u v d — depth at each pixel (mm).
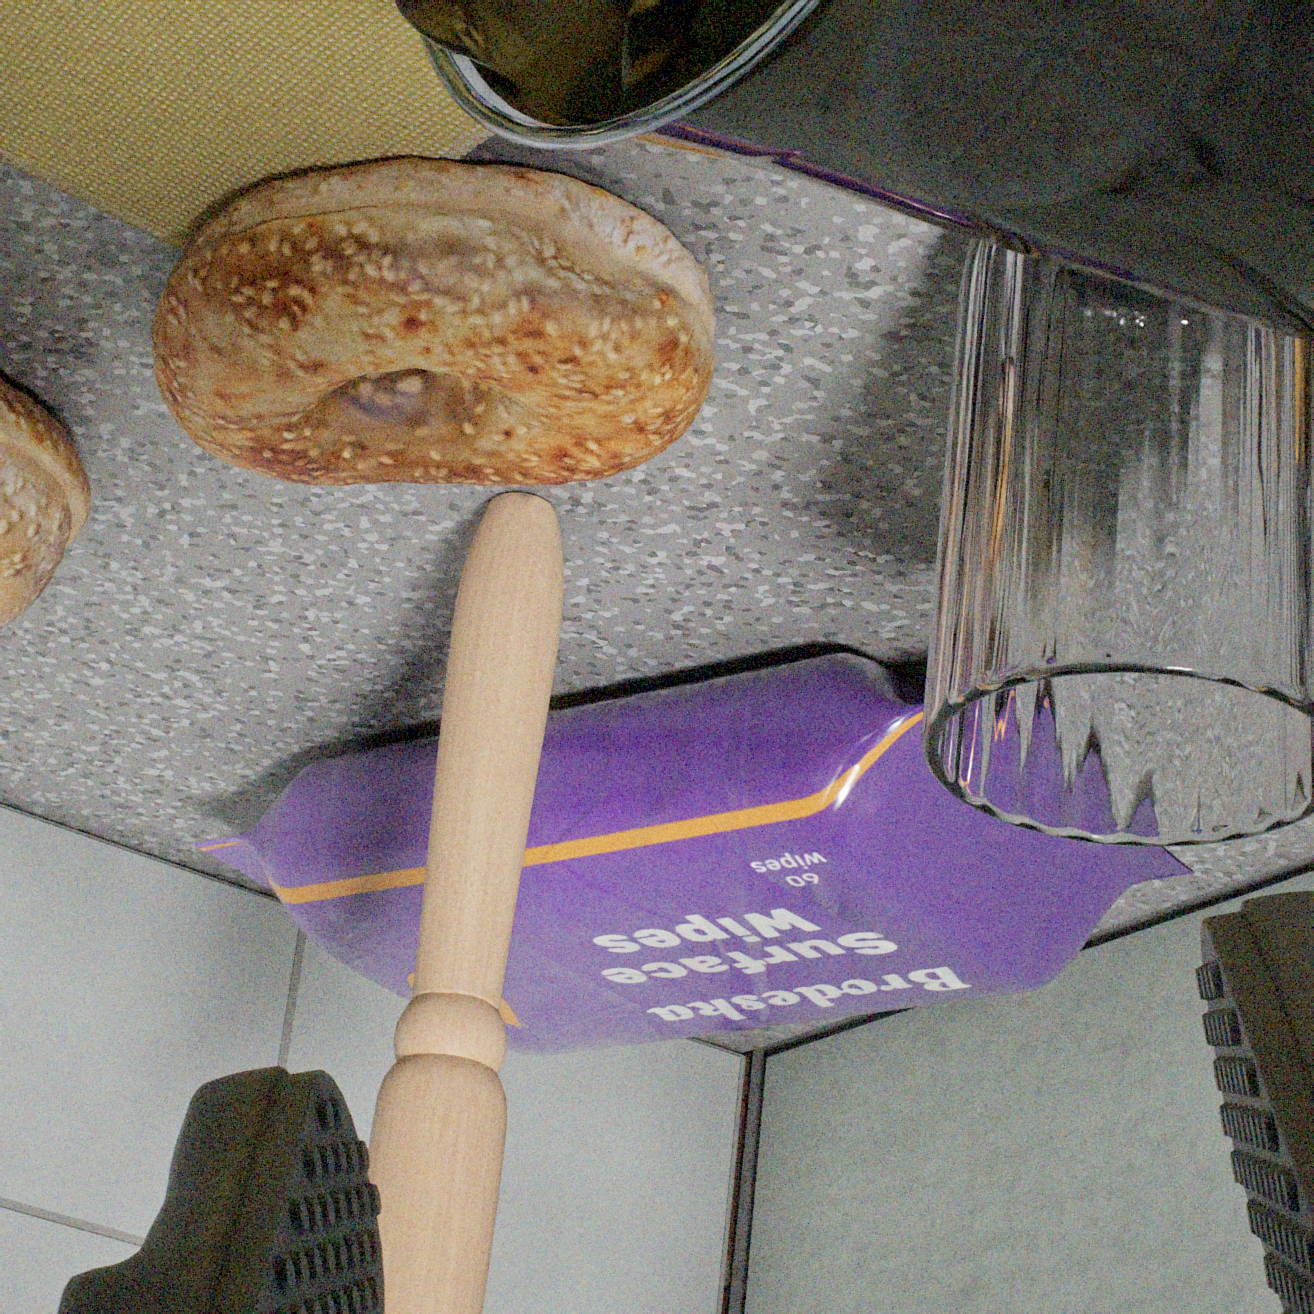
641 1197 871
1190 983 768
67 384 594
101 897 799
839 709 637
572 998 726
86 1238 765
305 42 486
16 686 725
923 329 547
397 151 510
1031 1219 786
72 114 509
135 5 481
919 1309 810
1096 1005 795
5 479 576
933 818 649
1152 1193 752
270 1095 239
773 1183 884
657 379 517
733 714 652
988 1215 801
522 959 706
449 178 501
